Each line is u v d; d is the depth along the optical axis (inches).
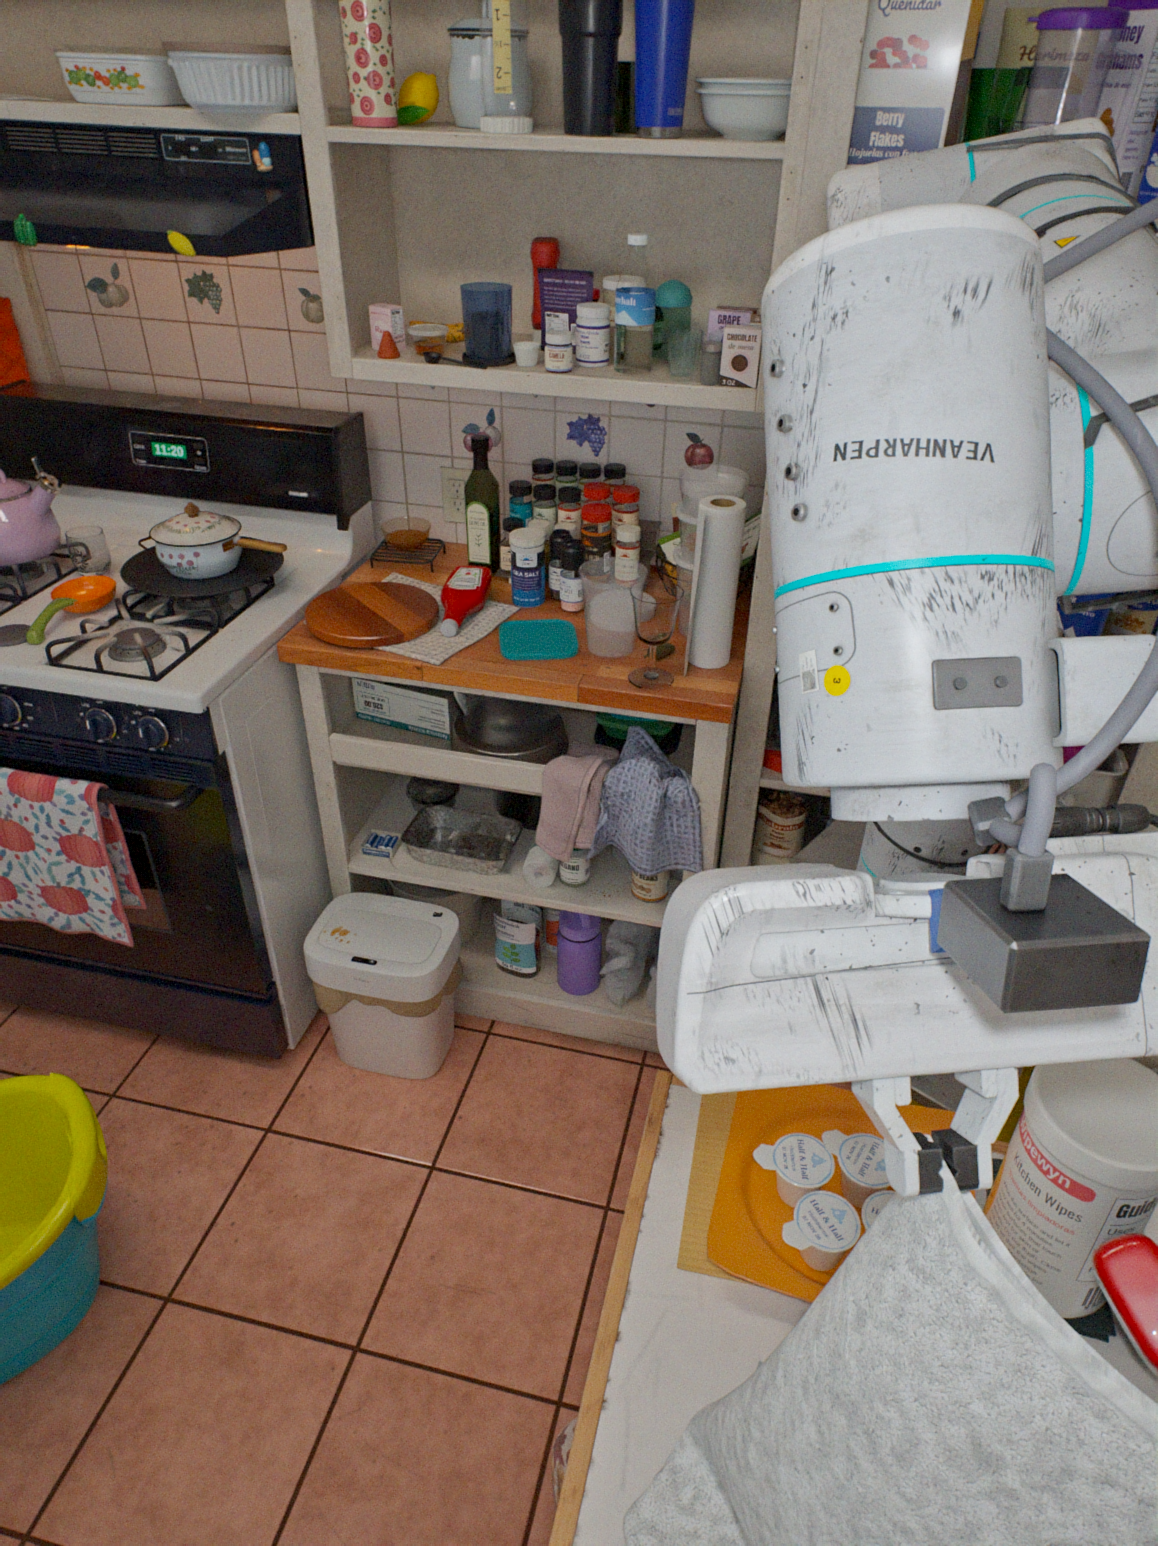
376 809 89.65
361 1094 82.64
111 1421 62.86
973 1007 14.40
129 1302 68.73
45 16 72.50
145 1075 83.91
